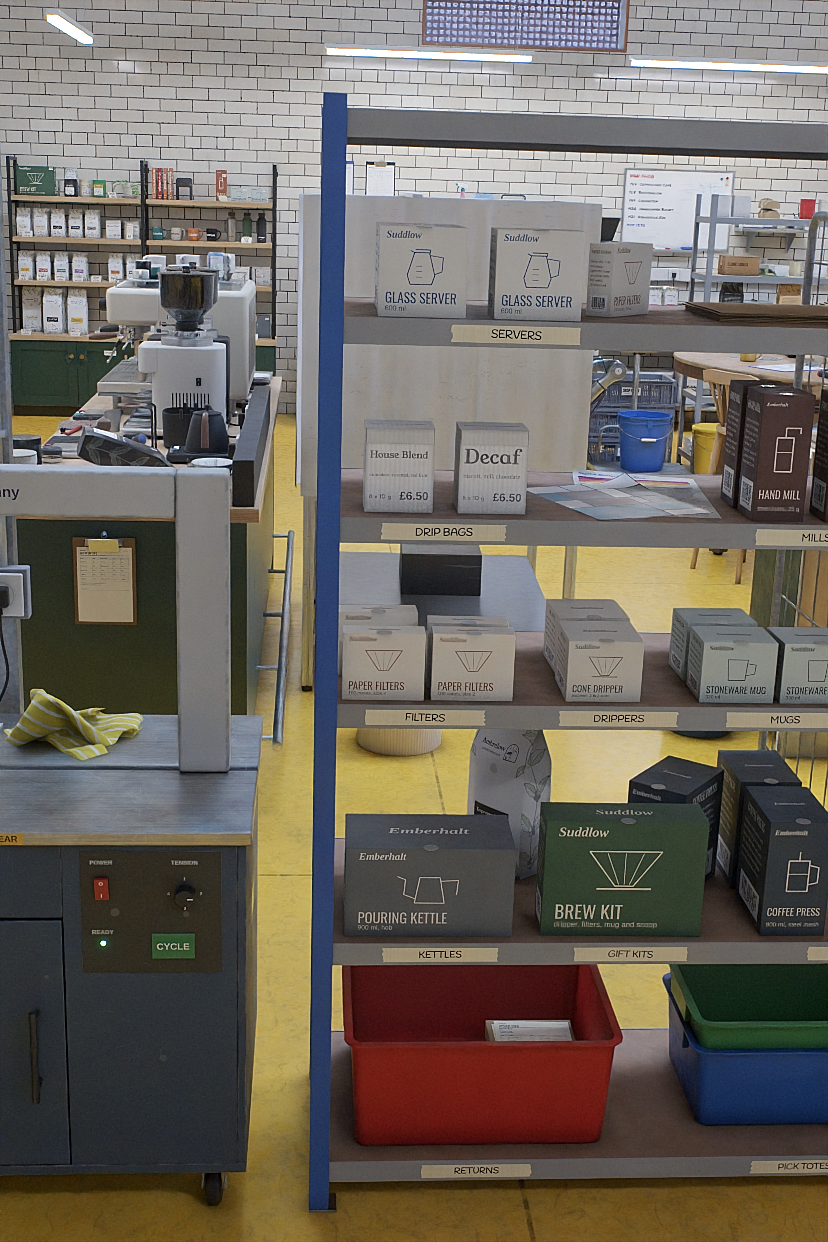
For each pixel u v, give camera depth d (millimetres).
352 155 11740
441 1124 2743
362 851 2571
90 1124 2605
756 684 2530
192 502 2563
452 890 2598
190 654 2636
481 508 2442
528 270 2322
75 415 5540
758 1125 2850
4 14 11308
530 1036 2971
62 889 2483
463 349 5185
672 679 2652
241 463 4123
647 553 7843
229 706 2680
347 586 6090
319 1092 2657
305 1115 3007
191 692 2655
